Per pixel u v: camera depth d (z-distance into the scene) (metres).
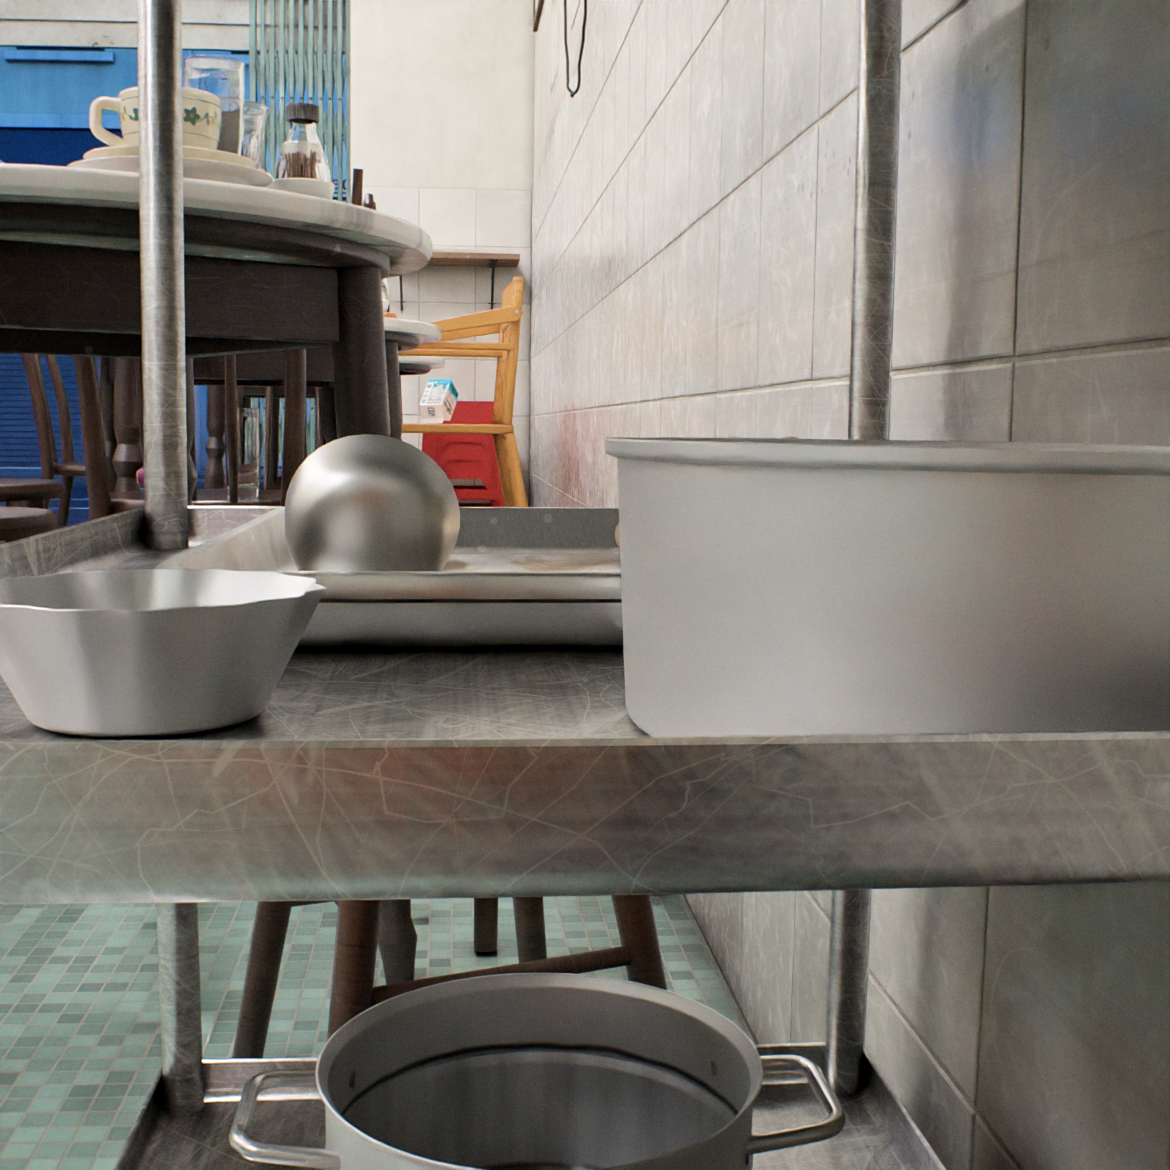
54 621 0.281
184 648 0.291
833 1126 0.607
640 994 0.709
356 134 4.873
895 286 0.881
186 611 0.287
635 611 0.306
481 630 0.421
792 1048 0.843
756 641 0.268
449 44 4.866
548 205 4.091
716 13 1.478
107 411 2.752
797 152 1.131
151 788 0.201
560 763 0.206
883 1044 0.903
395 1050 0.688
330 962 1.463
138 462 2.356
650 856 0.209
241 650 0.300
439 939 1.534
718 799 0.209
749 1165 0.607
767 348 1.242
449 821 0.205
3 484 2.594
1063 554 0.243
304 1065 0.815
